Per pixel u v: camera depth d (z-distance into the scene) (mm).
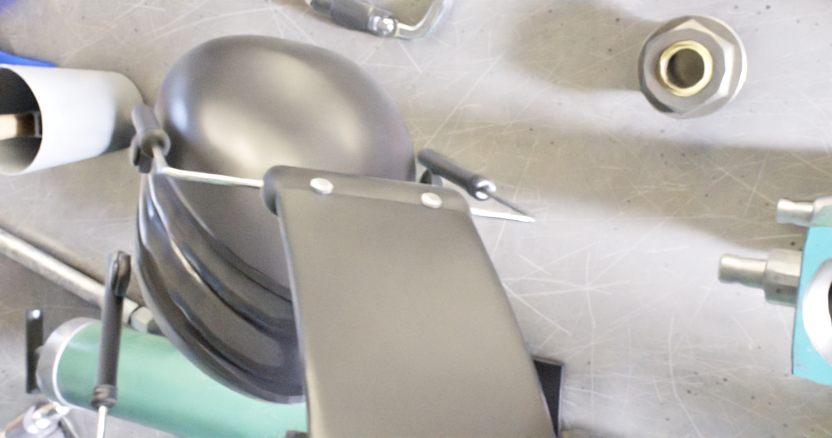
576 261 567
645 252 547
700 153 525
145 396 599
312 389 150
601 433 577
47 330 793
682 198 533
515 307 591
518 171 576
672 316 545
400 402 153
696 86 485
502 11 566
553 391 581
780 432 528
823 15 488
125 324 752
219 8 663
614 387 568
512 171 578
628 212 548
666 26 498
